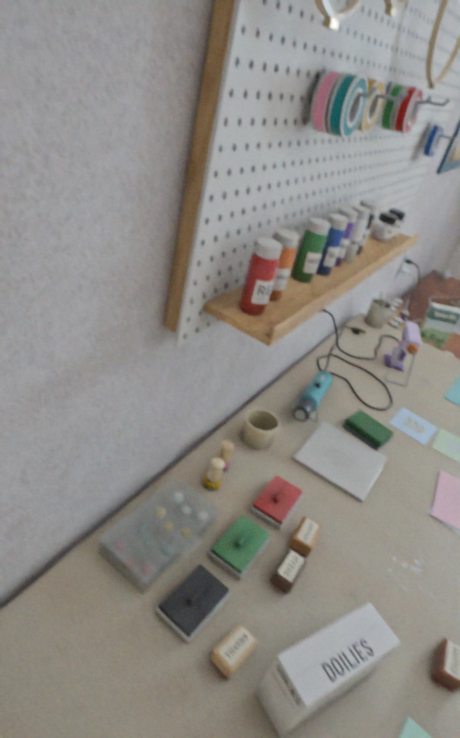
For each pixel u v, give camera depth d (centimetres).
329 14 43.7
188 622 61.4
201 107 46.7
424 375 129.0
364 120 65.6
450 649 64.9
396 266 175.6
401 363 130.0
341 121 54.7
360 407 110.9
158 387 69.4
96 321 50.7
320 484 88.7
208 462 87.3
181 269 56.3
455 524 87.2
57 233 40.7
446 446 105.8
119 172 43.1
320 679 51.5
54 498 60.8
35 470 54.6
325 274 75.4
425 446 104.4
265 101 49.9
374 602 71.6
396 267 176.6
